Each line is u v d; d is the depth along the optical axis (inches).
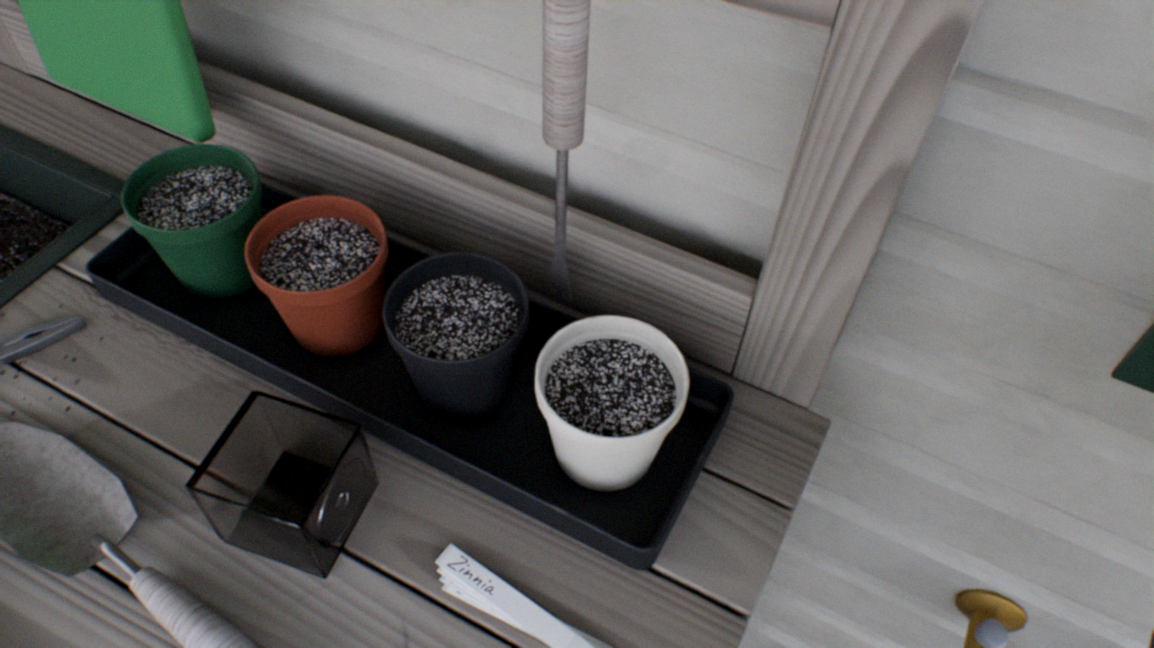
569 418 22.01
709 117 23.47
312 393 24.76
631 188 26.76
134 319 27.45
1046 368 23.87
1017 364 24.25
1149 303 21.05
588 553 22.99
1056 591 30.34
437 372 22.56
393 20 26.65
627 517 23.55
